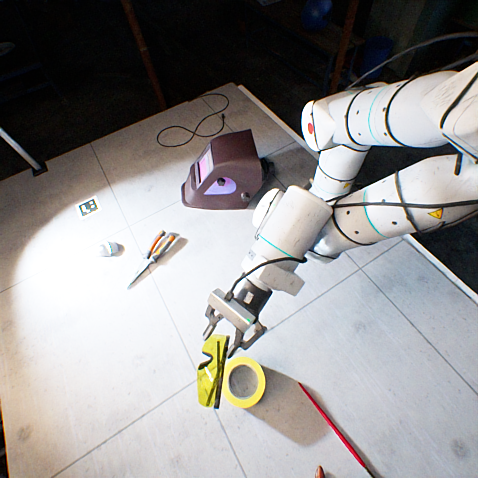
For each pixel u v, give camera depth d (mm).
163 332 805
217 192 947
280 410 687
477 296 795
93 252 961
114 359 777
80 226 1023
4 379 771
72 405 726
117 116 2609
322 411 672
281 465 633
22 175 1185
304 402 692
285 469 629
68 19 3609
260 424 675
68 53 3295
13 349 811
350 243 517
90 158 1208
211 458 649
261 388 671
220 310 473
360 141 532
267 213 560
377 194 440
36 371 776
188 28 3413
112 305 858
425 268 845
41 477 654
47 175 1173
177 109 1341
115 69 3045
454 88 309
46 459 671
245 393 711
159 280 889
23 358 796
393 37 2504
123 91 2815
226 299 473
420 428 649
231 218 992
